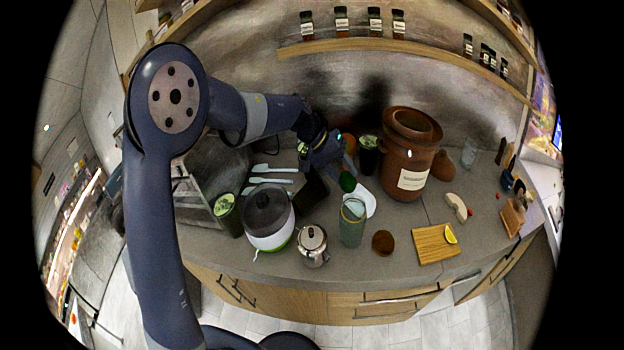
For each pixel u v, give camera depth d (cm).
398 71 56.0
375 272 40.9
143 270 10.5
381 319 76.4
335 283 42.7
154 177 10.8
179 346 12.4
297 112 35.2
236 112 19.1
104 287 124.5
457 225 40.0
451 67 44.6
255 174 81.4
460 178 51.8
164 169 11.6
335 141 40.3
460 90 48.2
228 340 34.3
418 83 55.7
